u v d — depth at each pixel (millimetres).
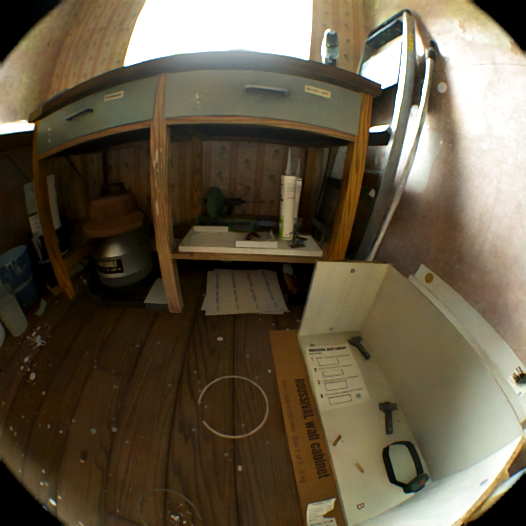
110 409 307
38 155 310
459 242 399
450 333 282
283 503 193
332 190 955
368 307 590
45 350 352
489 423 109
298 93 383
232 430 347
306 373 503
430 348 329
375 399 403
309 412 396
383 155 725
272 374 499
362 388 438
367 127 433
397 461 234
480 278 322
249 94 377
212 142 850
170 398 390
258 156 908
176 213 998
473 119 250
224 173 932
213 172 923
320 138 607
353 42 585
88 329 503
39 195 378
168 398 388
